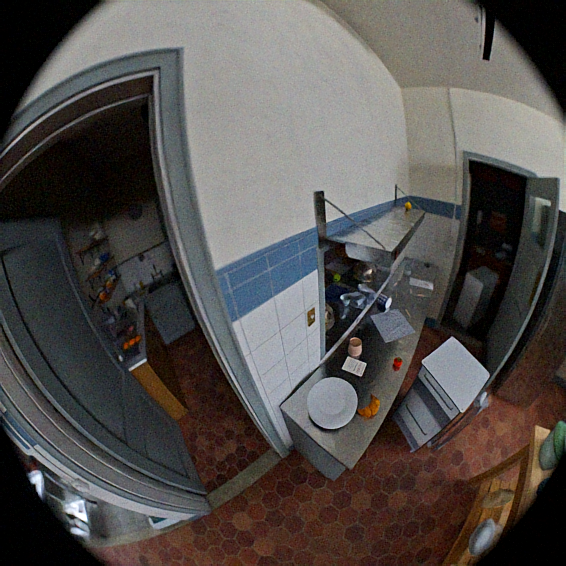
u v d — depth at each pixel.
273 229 0.577
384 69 0.868
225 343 0.538
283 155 0.519
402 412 1.137
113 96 0.154
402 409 1.139
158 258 2.645
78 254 0.872
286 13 0.264
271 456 1.238
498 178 1.564
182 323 2.694
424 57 0.520
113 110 0.200
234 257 0.505
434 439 0.879
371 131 0.875
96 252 1.341
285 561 0.383
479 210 2.230
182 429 1.423
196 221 0.387
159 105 0.232
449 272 1.721
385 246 0.611
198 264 0.422
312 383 0.962
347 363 1.034
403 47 0.518
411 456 0.943
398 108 1.199
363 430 0.673
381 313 1.352
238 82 0.331
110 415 0.511
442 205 1.525
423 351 1.864
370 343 1.129
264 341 0.672
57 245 0.435
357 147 0.800
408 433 1.066
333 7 0.314
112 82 0.114
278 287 0.652
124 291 2.169
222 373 2.111
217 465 1.139
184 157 0.317
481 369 0.665
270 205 0.543
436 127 1.157
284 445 1.085
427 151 1.391
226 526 0.634
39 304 0.232
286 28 0.308
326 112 0.585
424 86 0.961
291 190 0.583
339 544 0.472
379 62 0.790
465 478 0.474
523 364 0.587
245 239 0.515
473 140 0.879
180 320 2.658
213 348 0.621
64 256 0.508
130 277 2.327
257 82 0.365
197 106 0.296
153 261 2.589
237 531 0.608
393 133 1.159
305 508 0.802
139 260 2.395
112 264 1.900
